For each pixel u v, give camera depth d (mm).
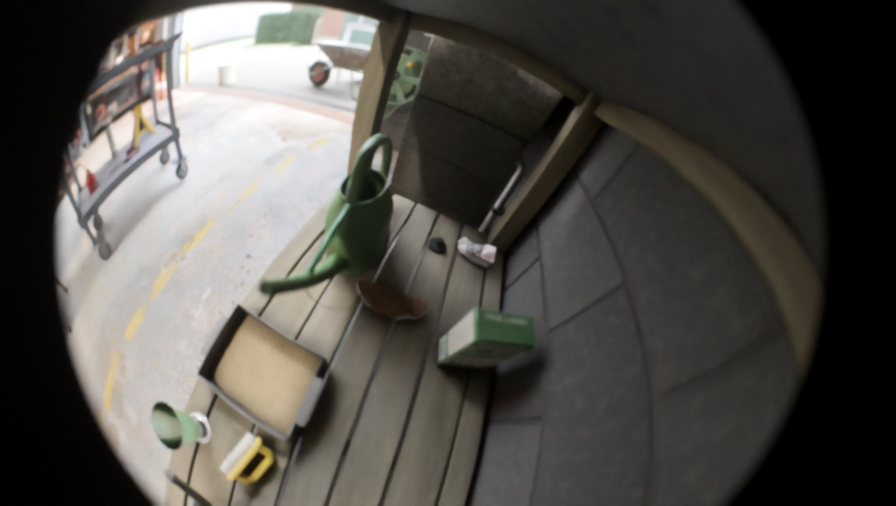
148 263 362
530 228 689
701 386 86
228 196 743
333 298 465
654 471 71
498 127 654
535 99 553
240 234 674
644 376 164
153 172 537
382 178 488
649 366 168
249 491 116
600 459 142
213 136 932
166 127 444
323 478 213
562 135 483
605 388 210
